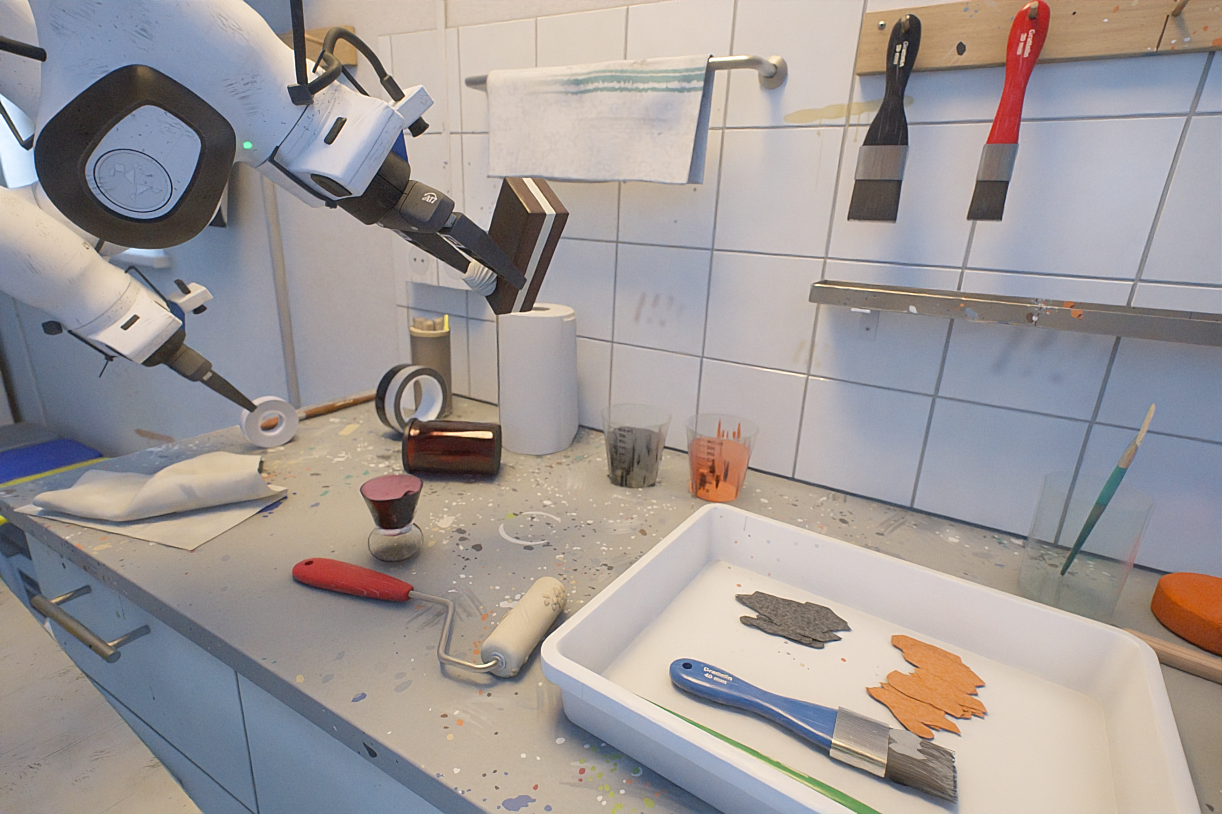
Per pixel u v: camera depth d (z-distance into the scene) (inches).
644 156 30.89
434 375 38.37
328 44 17.08
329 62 16.67
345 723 17.70
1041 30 23.20
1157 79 23.50
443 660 19.07
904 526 29.93
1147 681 17.23
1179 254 24.35
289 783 22.49
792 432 33.95
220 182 16.35
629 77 30.33
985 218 25.23
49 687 21.52
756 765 13.95
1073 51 23.93
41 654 22.97
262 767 23.36
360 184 16.43
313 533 26.95
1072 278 26.19
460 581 24.04
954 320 28.71
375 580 22.74
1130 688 18.00
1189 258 24.24
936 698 19.04
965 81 26.35
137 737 19.71
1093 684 19.60
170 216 15.74
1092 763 17.30
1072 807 15.99
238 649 20.13
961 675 20.05
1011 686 19.92
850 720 17.42
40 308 26.16
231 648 20.34
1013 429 28.59
